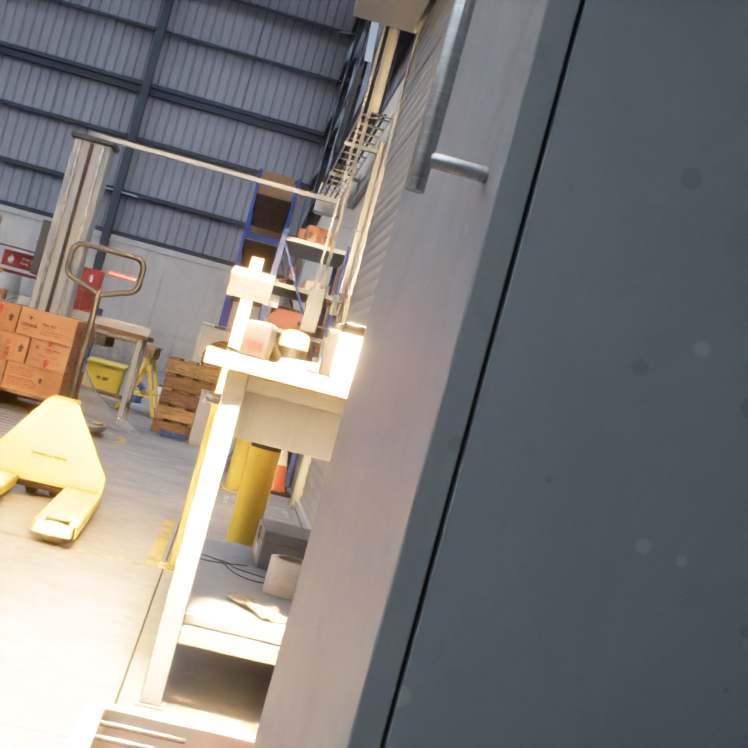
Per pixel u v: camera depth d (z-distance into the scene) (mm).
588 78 655
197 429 10798
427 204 939
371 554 746
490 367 653
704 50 662
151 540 5166
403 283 957
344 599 811
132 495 6435
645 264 661
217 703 3007
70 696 2760
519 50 700
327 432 2911
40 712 2597
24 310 8706
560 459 659
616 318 660
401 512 678
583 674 663
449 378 652
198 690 3078
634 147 659
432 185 940
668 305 663
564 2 654
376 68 14017
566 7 654
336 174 10787
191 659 3366
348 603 787
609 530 663
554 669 661
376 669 652
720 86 663
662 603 667
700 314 665
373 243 7186
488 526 655
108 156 10411
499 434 654
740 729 674
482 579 655
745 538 671
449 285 725
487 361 657
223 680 3234
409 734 653
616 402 661
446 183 862
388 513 723
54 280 10372
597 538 662
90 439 5535
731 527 670
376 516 767
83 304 15212
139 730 1676
